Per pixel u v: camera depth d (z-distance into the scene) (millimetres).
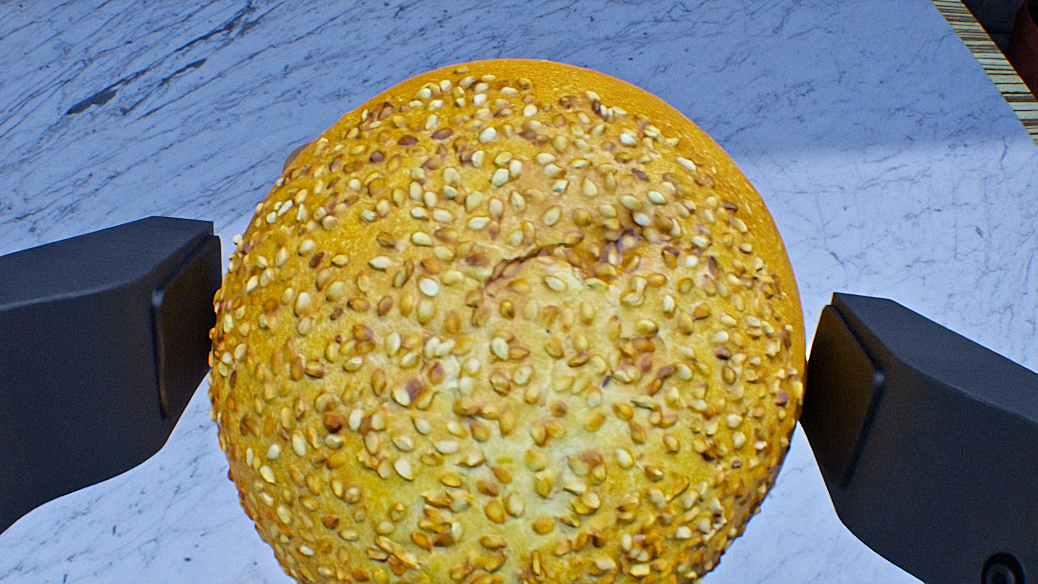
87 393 74
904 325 89
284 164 448
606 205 82
